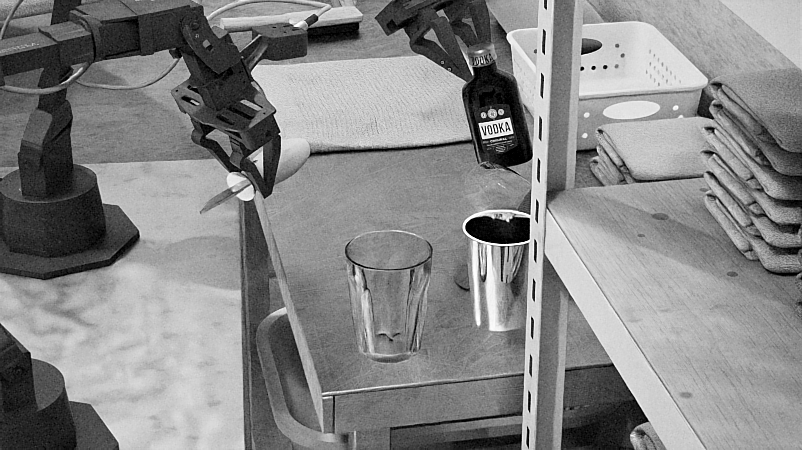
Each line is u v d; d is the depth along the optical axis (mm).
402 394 1530
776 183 1252
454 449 2279
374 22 2434
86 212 2081
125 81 3103
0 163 3123
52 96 2024
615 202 1395
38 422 1623
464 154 2001
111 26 1567
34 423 1620
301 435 2228
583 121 1985
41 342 1902
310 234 1805
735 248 1318
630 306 1233
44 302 1987
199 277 2045
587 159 1987
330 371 1547
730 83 1318
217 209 2220
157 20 1585
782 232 1269
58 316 1957
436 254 1762
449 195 1896
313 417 2589
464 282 1699
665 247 1320
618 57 2205
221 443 1715
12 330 1927
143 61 3093
